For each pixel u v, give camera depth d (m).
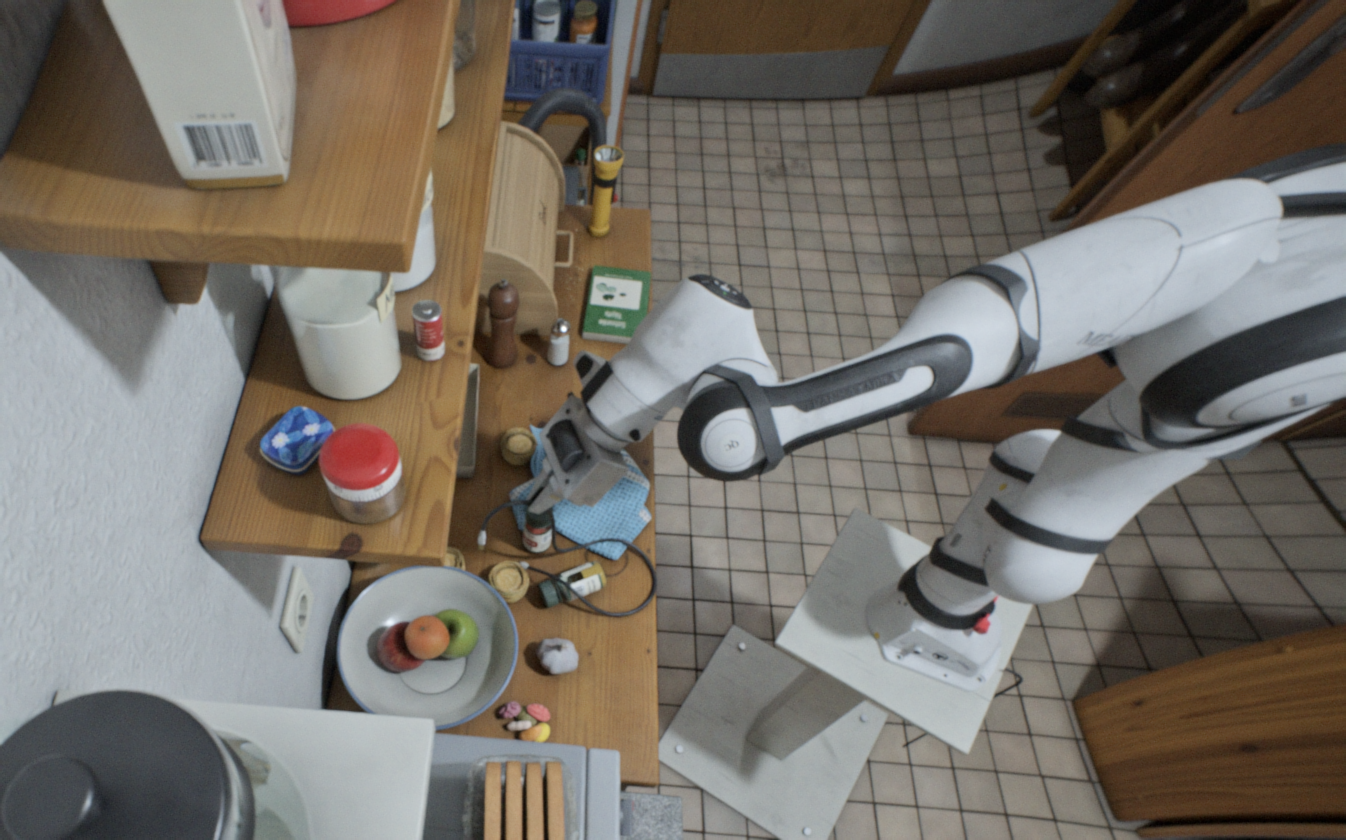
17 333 0.384
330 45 0.411
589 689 1.079
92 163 0.366
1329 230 0.663
